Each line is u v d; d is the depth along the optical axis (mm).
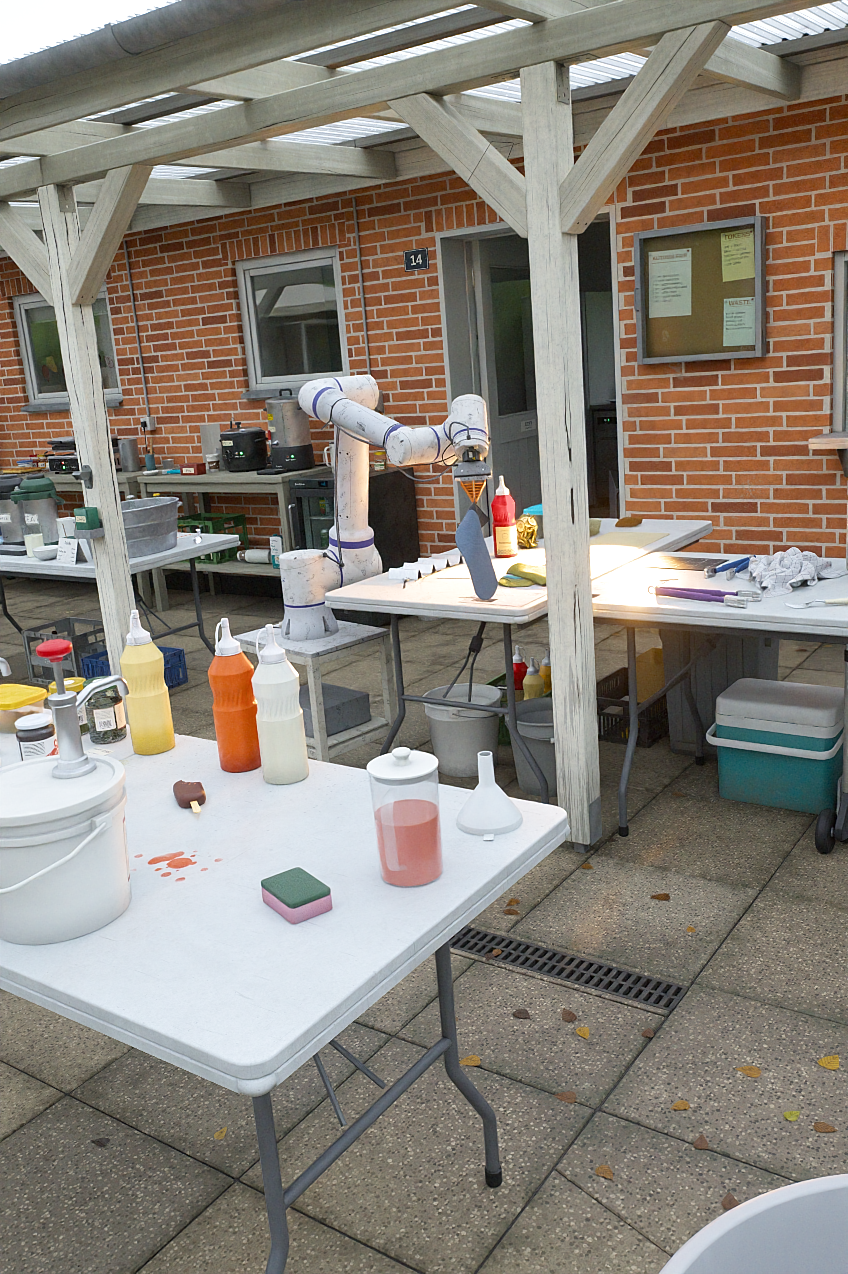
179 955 1415
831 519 4987
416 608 3323
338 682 5140
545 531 3003
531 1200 1944
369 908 1495
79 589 7947
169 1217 1968
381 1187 1998
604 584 3336
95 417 4003
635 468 5471
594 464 9671
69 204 3841
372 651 5632
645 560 3644
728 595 2951
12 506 5016
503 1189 1970
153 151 3481
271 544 6436
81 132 3874
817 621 2771
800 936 2701
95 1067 2414
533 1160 2034
